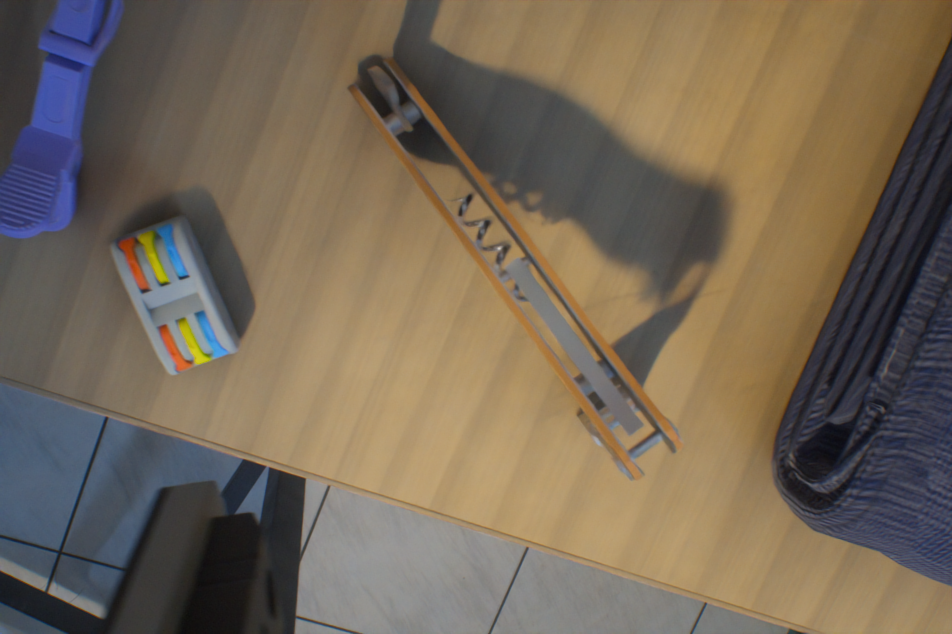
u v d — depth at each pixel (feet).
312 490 4.016
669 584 0.973
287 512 2.463
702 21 0.835
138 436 3.837
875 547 0.846
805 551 0.990
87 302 0.809
